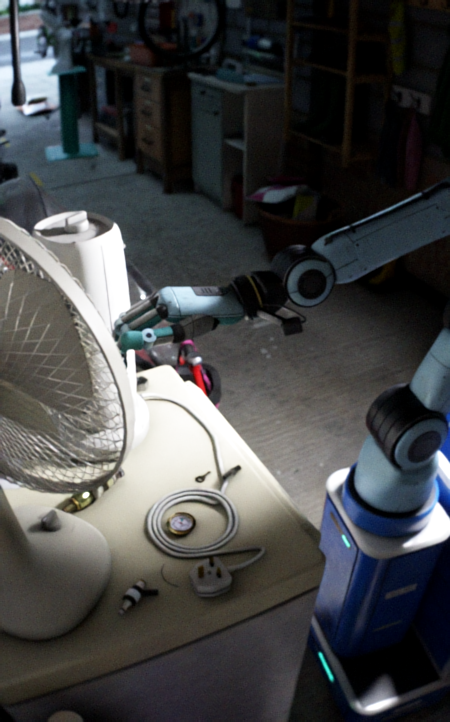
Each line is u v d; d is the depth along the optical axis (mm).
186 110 4370
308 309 3219
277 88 3677
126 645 794
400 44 2796
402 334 3029
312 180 3870
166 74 4091
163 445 1128
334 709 1495
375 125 3276
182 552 925
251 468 1081
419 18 2707
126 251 3787
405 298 3325
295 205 3311
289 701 1184
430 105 2856
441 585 1353
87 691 819
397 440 1115
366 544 1206
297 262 882
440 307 3234
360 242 895
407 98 2965
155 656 847
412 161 2997
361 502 1232
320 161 3827
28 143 5991
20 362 592
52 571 828
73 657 770
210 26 4378
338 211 3355
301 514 1015
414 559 1222
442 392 1102
